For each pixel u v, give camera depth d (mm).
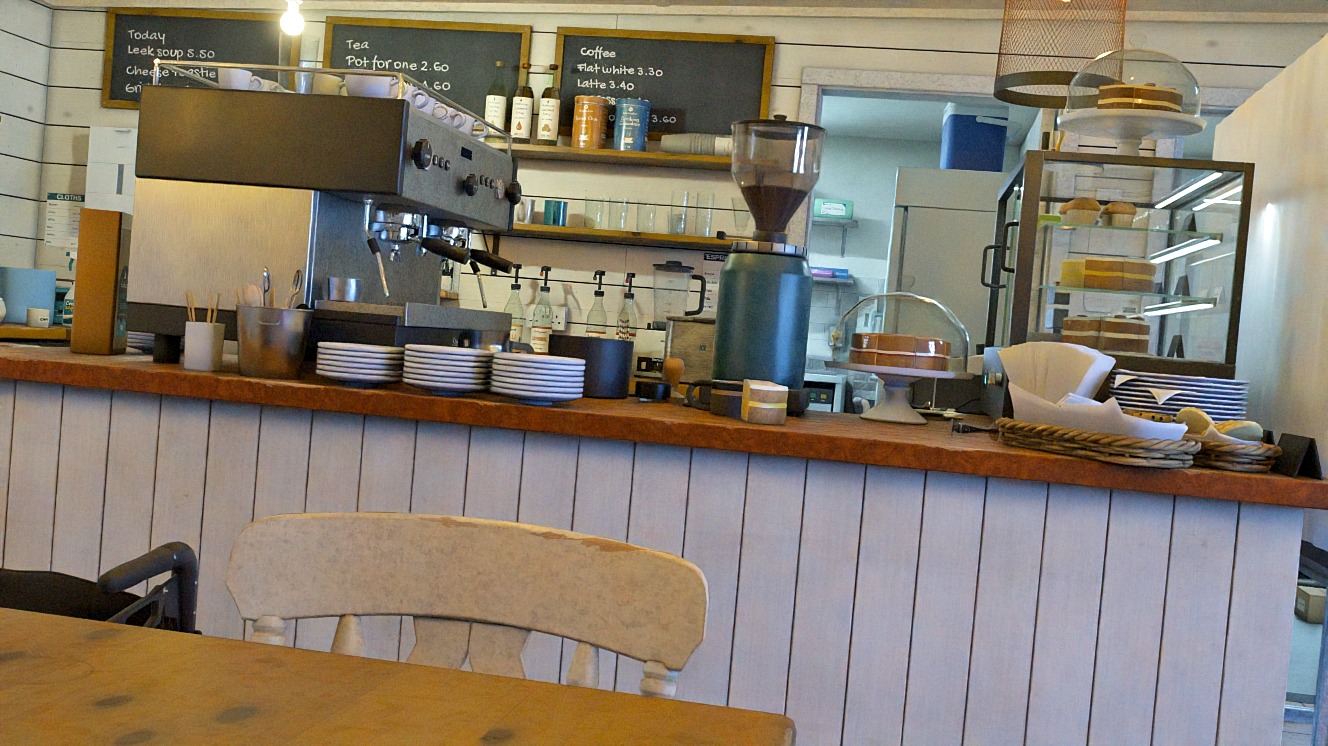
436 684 1066
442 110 2849
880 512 2110
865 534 2115
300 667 1082
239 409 2293
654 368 4501
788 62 4733
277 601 1231
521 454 2209
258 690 1009
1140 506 2043
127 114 5170
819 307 8145
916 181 5688
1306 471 2048
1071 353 2375
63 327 4647
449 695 1039
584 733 971
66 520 2351
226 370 2454
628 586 1203
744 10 4727
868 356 2598
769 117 4747
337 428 2263
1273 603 2012
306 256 2436
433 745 915
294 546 1240
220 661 1080
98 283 2617
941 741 2099
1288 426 2559
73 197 5211
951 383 3361
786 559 2136
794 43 4732
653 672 1174
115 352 2659
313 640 2275
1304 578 7395
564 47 4859
